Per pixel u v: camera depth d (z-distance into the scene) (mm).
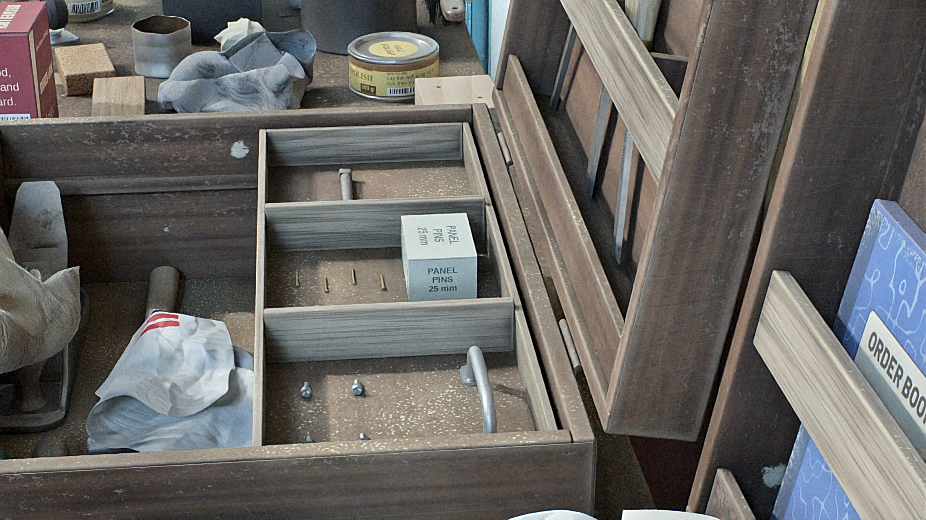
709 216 934
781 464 930
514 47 1476
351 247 1337
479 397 1128
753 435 919
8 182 1473
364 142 1491
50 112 1876
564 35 1473
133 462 968
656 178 963
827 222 866
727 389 905
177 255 1530
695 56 893
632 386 978
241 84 1932
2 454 1218
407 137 1494
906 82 837
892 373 797
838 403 778
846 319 854
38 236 1404
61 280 1235
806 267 876
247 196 1512
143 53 2060
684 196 927
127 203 1503
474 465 991
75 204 1498
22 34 1768
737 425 915
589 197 1284
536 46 1477
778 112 910
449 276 1248
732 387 903
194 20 2179
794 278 878
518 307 1171
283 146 1485
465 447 986
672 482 1929
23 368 1292
